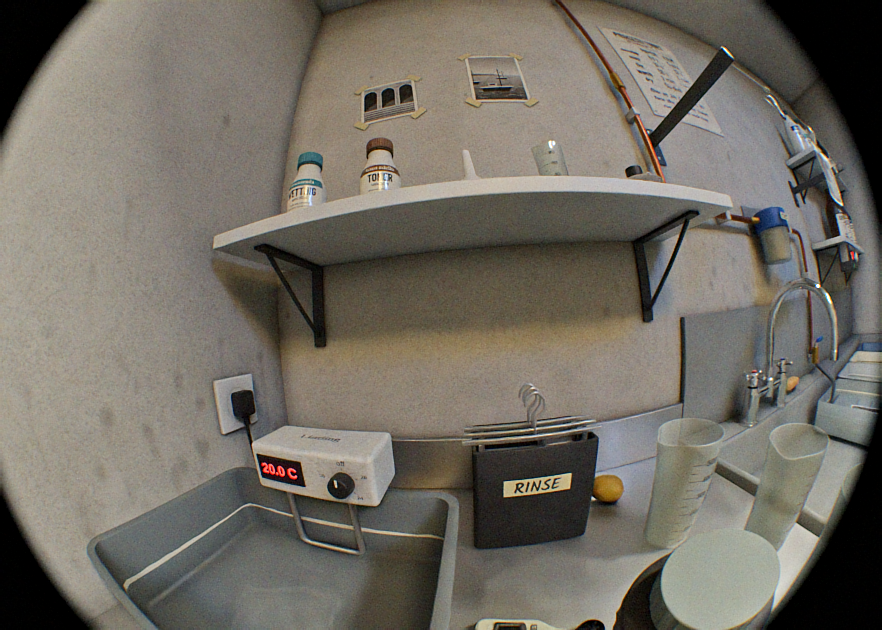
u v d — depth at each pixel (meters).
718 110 0.361
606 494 0.291
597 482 0.311
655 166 0.380
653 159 0.379
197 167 0.285
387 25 0.518
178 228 0.268
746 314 0.345
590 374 0.420
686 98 0.243
